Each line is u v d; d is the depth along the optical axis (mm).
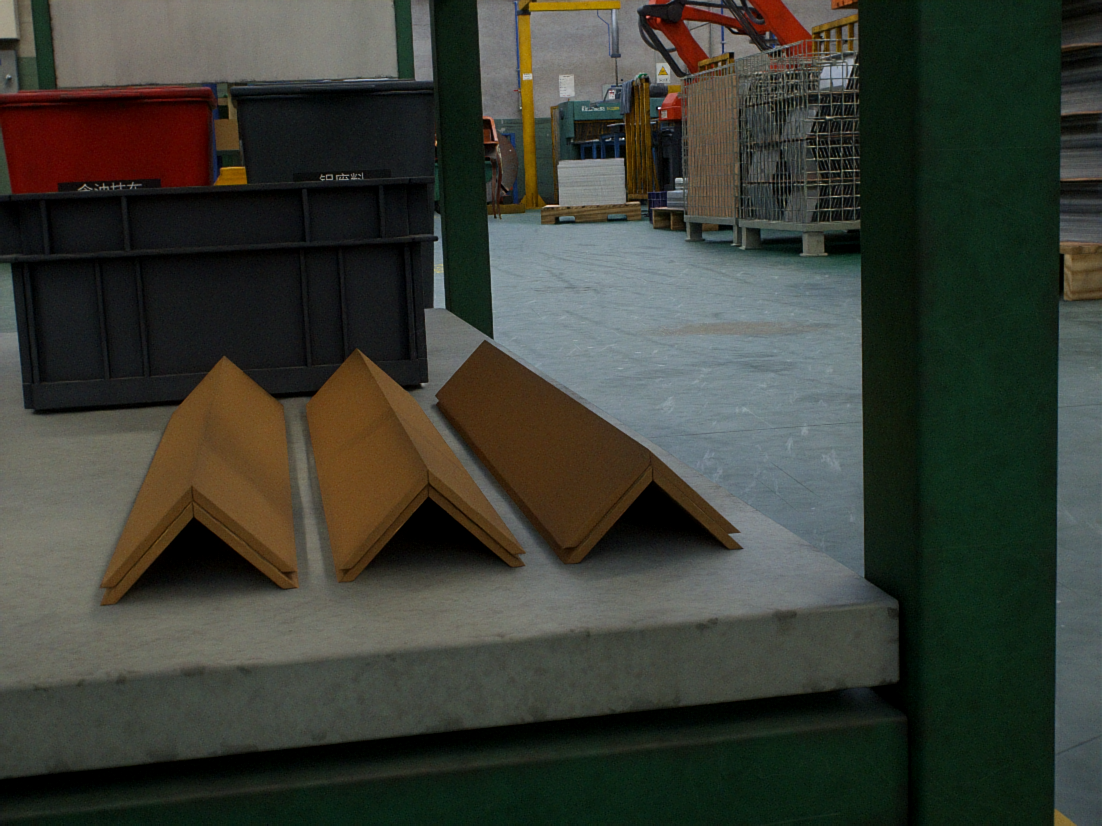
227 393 838
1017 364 495
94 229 1037
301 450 856
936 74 476
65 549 638
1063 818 803
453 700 487
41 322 1040
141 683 468
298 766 494
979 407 495
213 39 2843
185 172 2461
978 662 509
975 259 487
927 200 481
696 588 536
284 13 2859
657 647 497
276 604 539
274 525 605
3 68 9000
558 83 20962
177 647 492
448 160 1749
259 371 1064
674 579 549
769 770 508
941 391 492
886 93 498
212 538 646
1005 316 492
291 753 505
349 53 2892
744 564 565
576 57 20955
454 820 490
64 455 874
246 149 2479
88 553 629
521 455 725
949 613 504
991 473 499
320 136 2489
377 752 503
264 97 2453
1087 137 3731
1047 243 491
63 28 2792
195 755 475
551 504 630
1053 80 483
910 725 516
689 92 7721
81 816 468
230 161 9185
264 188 1036
